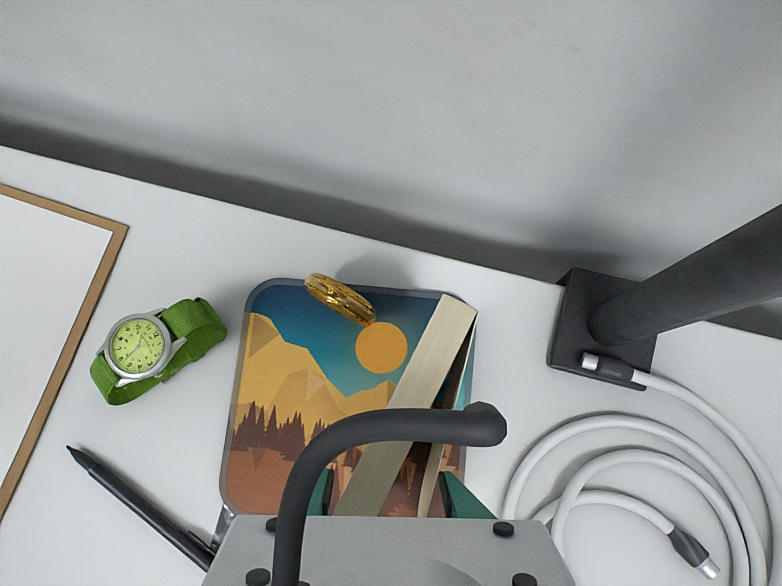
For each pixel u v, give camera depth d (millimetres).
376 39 269
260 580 158
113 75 387
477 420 101
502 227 471
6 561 414
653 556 393
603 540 396
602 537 396
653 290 294
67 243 444
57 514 417
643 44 227
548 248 492
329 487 253
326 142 399
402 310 423
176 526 408
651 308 300
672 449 403
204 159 506
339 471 408
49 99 466
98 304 439
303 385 419
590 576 393
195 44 318
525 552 177
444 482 260
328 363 420
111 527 414
